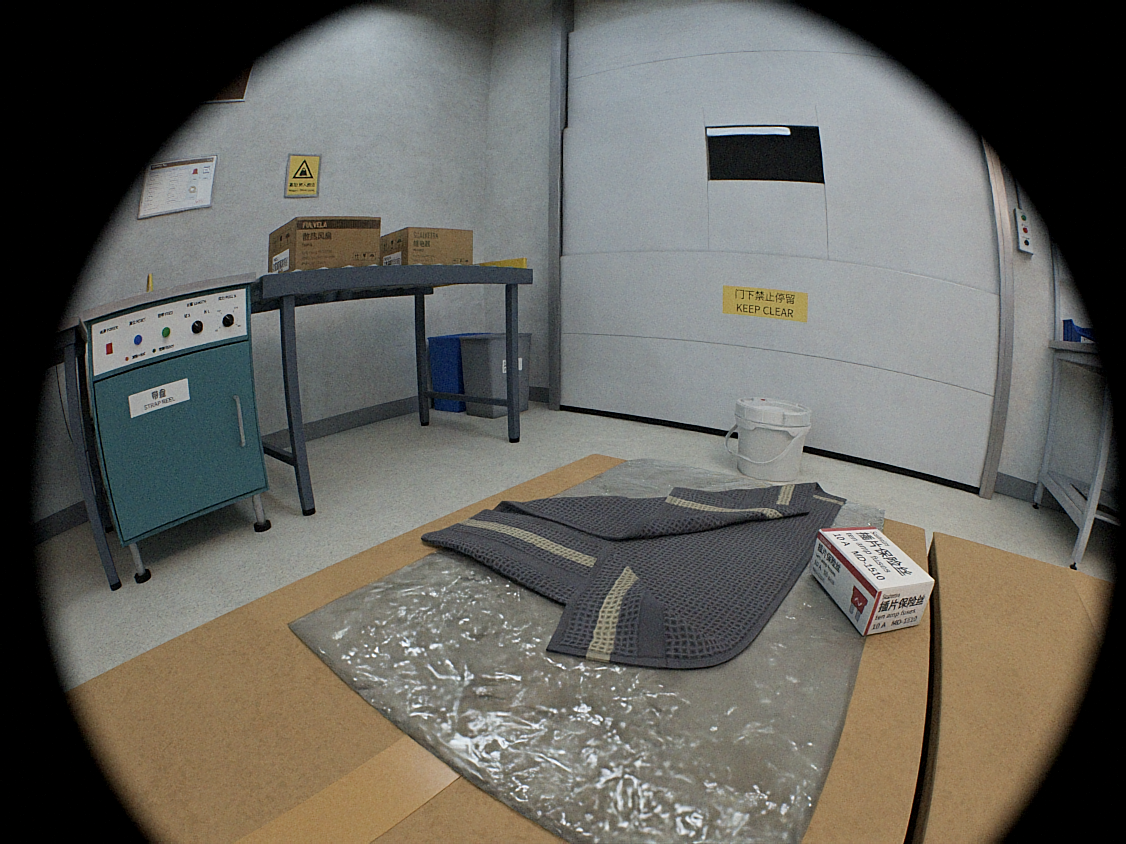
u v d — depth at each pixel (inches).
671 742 10.62
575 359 109.06
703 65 69.29
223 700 10.54
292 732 10.05
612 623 14.63
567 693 12.35
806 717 10.90
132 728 8.29
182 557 45.85
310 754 9.50
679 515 22.10
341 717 10.87
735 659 13.40
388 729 10.71
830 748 9.76
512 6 85.83
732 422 92.59
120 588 37.49
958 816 6.62
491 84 101.32
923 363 66.82
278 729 10.04
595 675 13.02
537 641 14.38
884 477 73.79
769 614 15.10
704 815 8.52
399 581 17.44
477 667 13.21
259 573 44.15
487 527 20.93
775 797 8.69
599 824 8.49
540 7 82.26
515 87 98.02
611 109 85.14
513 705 11.83
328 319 92.02
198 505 44.12
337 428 100.76
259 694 11.11
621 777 9.69
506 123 104.01
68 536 47.76
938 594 16.01
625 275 95.41
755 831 7.92
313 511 58.86
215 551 47.94
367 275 56.02
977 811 6.49
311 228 50.62
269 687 11.45
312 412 94.94
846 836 7.26
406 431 99.38
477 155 109.03
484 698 12.03
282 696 11.22
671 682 12.66
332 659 13.02
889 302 67.14
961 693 10.40
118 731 7.93
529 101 97.78
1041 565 16.45
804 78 59.35
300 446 55.41
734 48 63.53
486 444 88.54
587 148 90.64
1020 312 54.74
